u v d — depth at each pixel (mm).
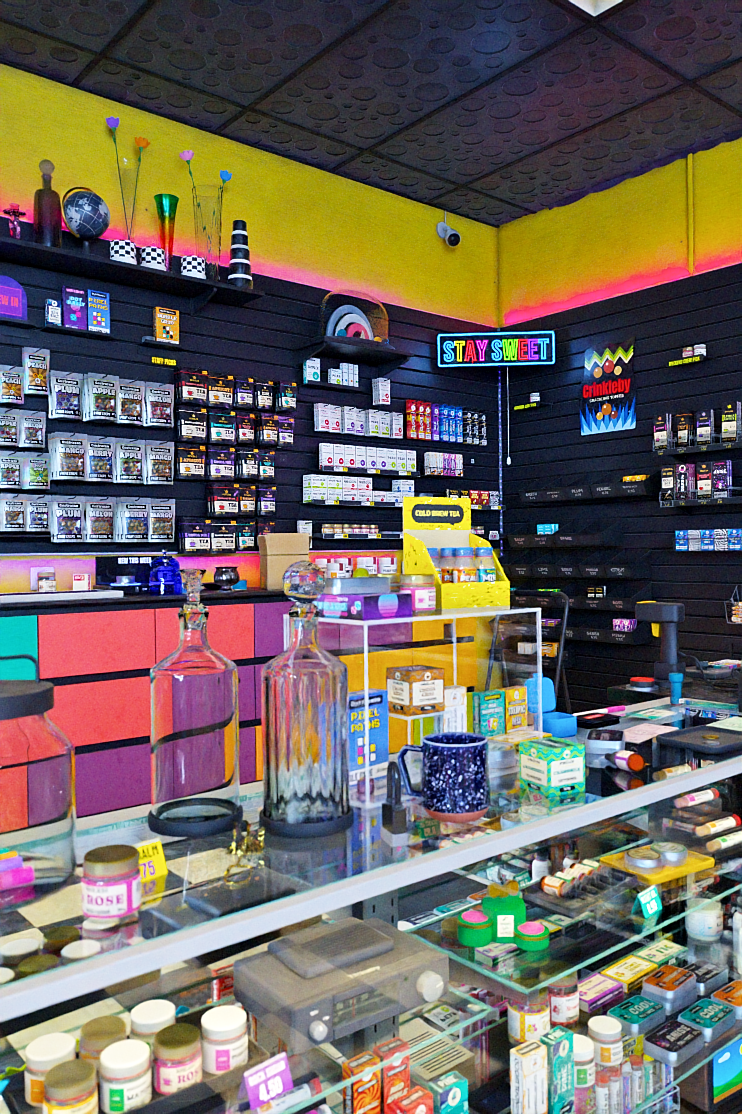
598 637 4202
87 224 3204
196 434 3596
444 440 4534
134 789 2992
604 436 4344
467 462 4703
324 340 3803
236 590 3451
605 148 3962
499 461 4862
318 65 3253
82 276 3385
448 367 4617
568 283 4526
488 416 4810
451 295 4663
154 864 890
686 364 3997
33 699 836
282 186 3981
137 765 2999
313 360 3996
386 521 4358
